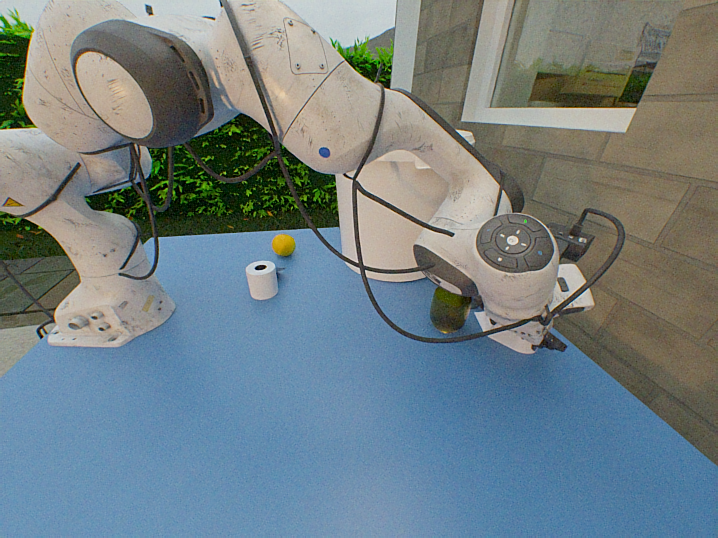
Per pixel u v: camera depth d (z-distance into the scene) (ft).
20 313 6.136
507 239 0.891
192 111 0.809
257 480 1.110
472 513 1.032
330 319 1.993
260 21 0.735
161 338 1.781
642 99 1.749
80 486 1.066
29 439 1.209
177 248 2.927
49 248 8.956
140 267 1.740
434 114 1.030
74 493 1.045
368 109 0.869
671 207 1.669
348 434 1.283
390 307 2.135
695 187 1.556
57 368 1.549
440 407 1.413
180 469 1.134
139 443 1.217
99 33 0.671
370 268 1.172
